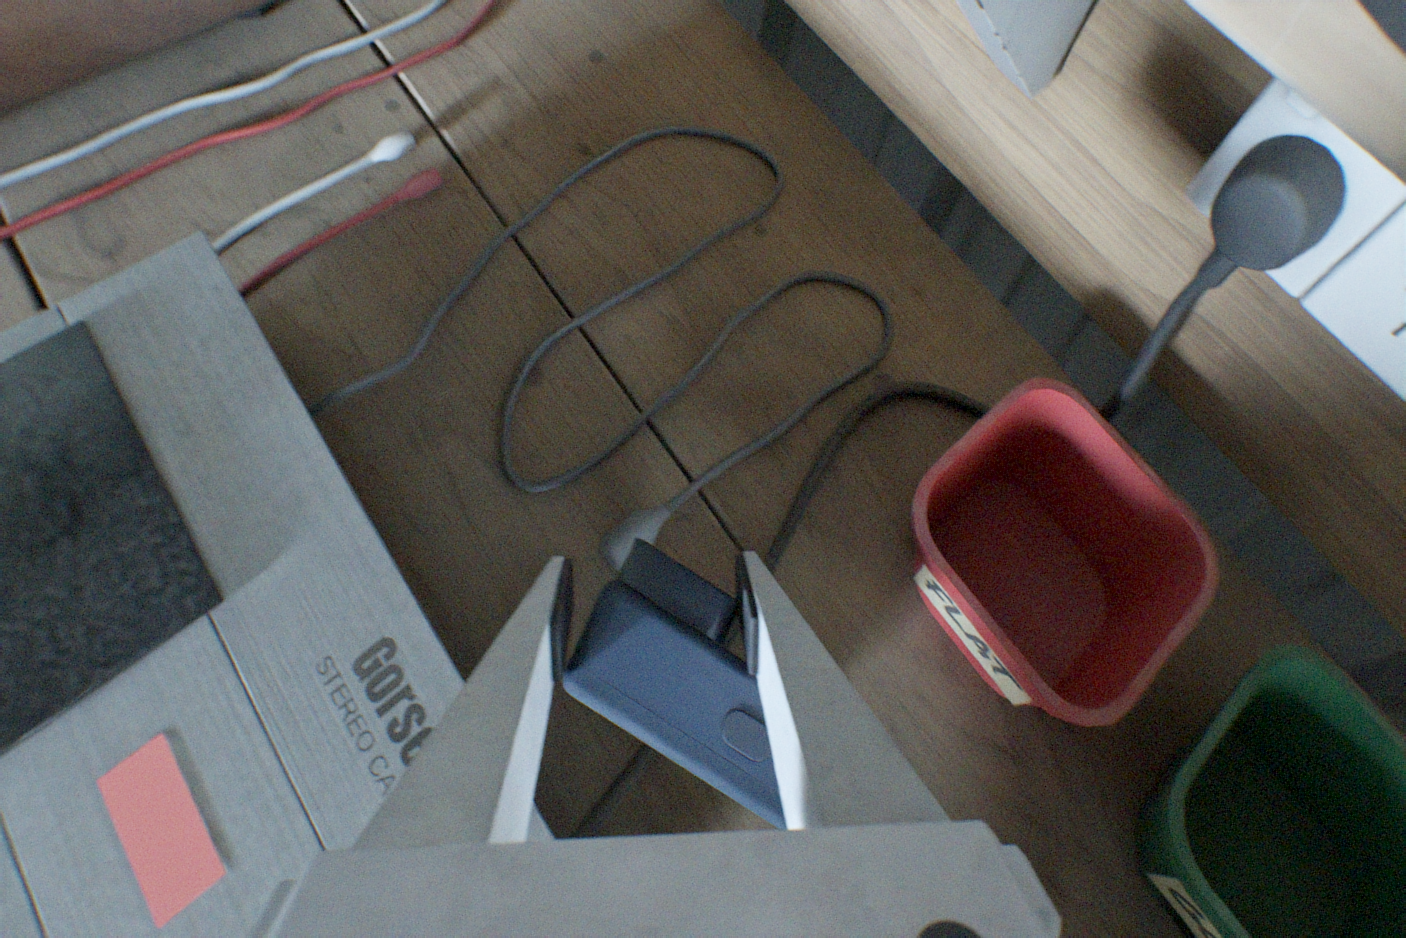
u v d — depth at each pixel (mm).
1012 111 435
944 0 437
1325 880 366
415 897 71
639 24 547
